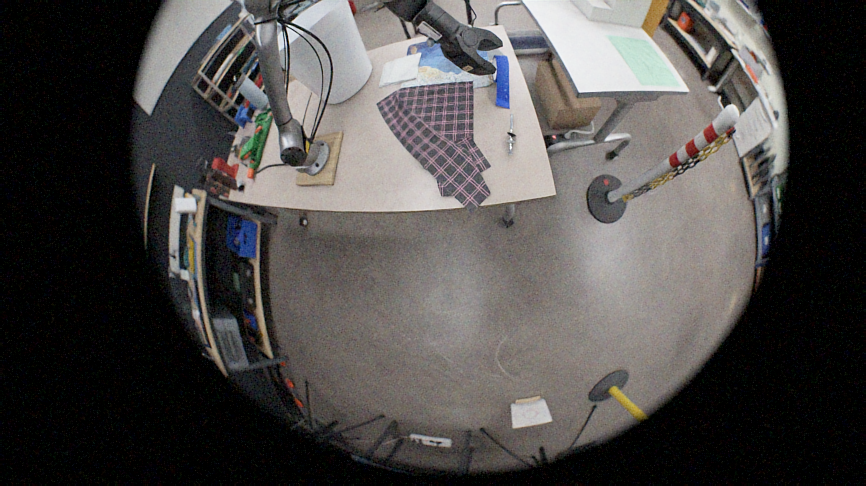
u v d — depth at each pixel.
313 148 0.442
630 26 0.595
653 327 0.481
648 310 0.566
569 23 0.619
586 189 1.020
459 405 0.493
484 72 0.448
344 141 0.509
